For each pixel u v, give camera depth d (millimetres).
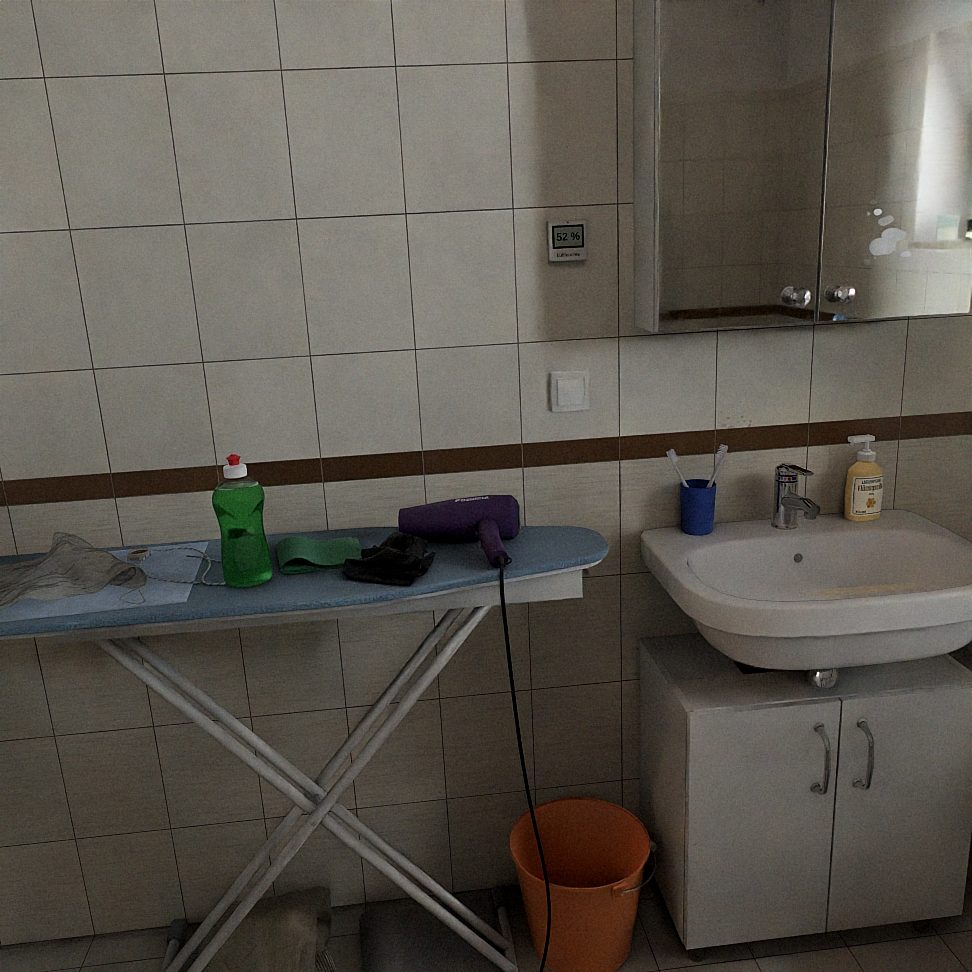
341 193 1627
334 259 1657
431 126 1614
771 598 1784
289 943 1786
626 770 2021
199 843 1952
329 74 1573
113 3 1508
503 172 1648
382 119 1602
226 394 1701
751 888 1735
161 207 1601
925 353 1832
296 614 1502
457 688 1920
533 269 1701
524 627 1899
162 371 1677
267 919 1849
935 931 1878
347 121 1596
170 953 1884
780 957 1832
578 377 1757
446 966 1818
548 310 1725
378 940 1860
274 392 1710
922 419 1869
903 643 1510
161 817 1925
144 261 1622
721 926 1752
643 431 1811
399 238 1659
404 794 1975
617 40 1609
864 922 1788
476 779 1985
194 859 1961
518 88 1612
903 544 1775
